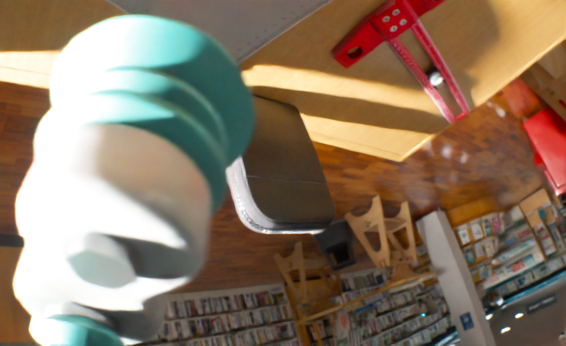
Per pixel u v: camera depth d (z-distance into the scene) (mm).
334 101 456
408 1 320
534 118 2697
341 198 3166
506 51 449
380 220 3337
